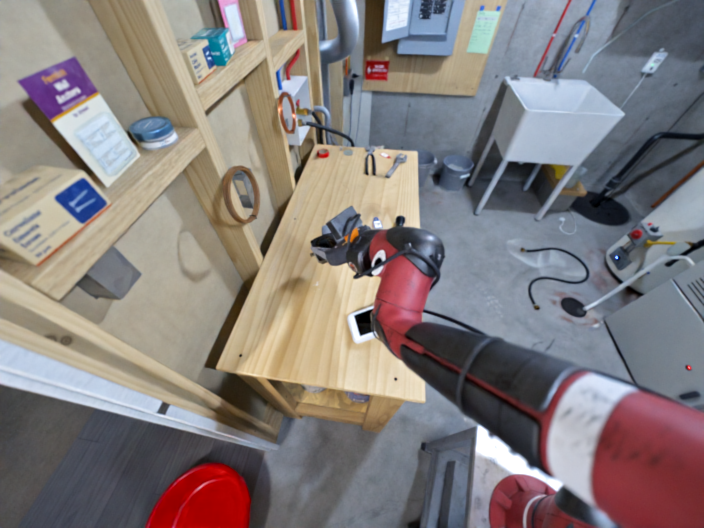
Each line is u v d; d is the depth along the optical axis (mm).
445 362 293
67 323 322
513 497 632
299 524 1097
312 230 954
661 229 1569
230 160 779
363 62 2017
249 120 860
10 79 312
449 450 1072
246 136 853
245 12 677
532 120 1629
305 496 1151
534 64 1894
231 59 608
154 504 1136
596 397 185
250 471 1205
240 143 822
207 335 764
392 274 435
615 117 1552
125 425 1318
